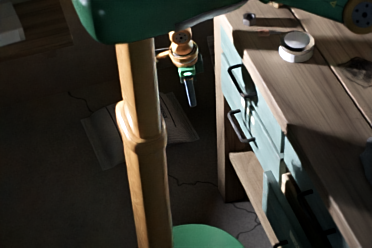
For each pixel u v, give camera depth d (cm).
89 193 268.3
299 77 177.0
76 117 294.0
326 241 185.1
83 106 297.9
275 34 187.7
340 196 153.1
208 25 304.4
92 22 138.7
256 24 190.6
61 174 274.8
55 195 268.3
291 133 166.1
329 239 168.2
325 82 175.5
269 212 189.7
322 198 157.6
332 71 178.7
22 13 265.7
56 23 261.2
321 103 171.0
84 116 294.1
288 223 176.6
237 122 237.7
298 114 168.9
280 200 179.8
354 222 148.6
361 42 184.4
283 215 178.9
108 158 275.9
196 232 232.8
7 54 251.2
